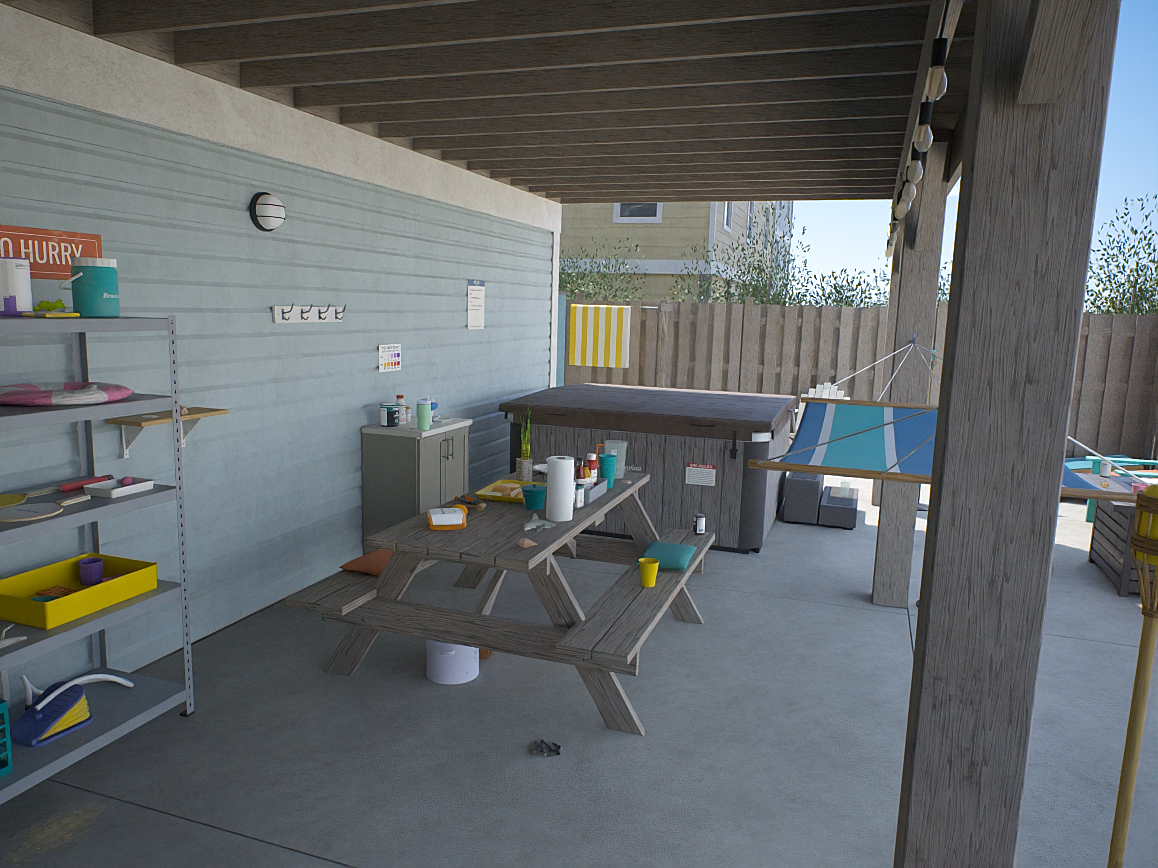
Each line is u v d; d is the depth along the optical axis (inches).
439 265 240.17
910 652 166.85
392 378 221.03
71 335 129.65
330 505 199.36
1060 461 57.47
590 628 129.04
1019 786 61.34
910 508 188.15
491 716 135.95
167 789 113.29
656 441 234.39
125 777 115.80
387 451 207.23
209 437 161.25
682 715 138.19
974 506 59.70
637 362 427.45
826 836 107.35
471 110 177.67
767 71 142.00
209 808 109.37
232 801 111.03
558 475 143.96
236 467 168.14
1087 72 53.82
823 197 291.01
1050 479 57.83
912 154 106.10
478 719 134.85
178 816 107.65
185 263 151.54
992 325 57.69
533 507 152.67
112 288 119.10
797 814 111.87
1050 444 57.52
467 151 230.47
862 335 389.47
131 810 108.46
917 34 119.66
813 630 176.89
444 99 163.05
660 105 164.38
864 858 103.23
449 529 137.68
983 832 62.66
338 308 194.92
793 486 263.16
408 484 206.54
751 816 111.13
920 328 182.25
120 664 144.90
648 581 148.54
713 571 214.80
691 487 232.87
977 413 58.78
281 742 126.11
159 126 142.56
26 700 119.54
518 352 301.24
